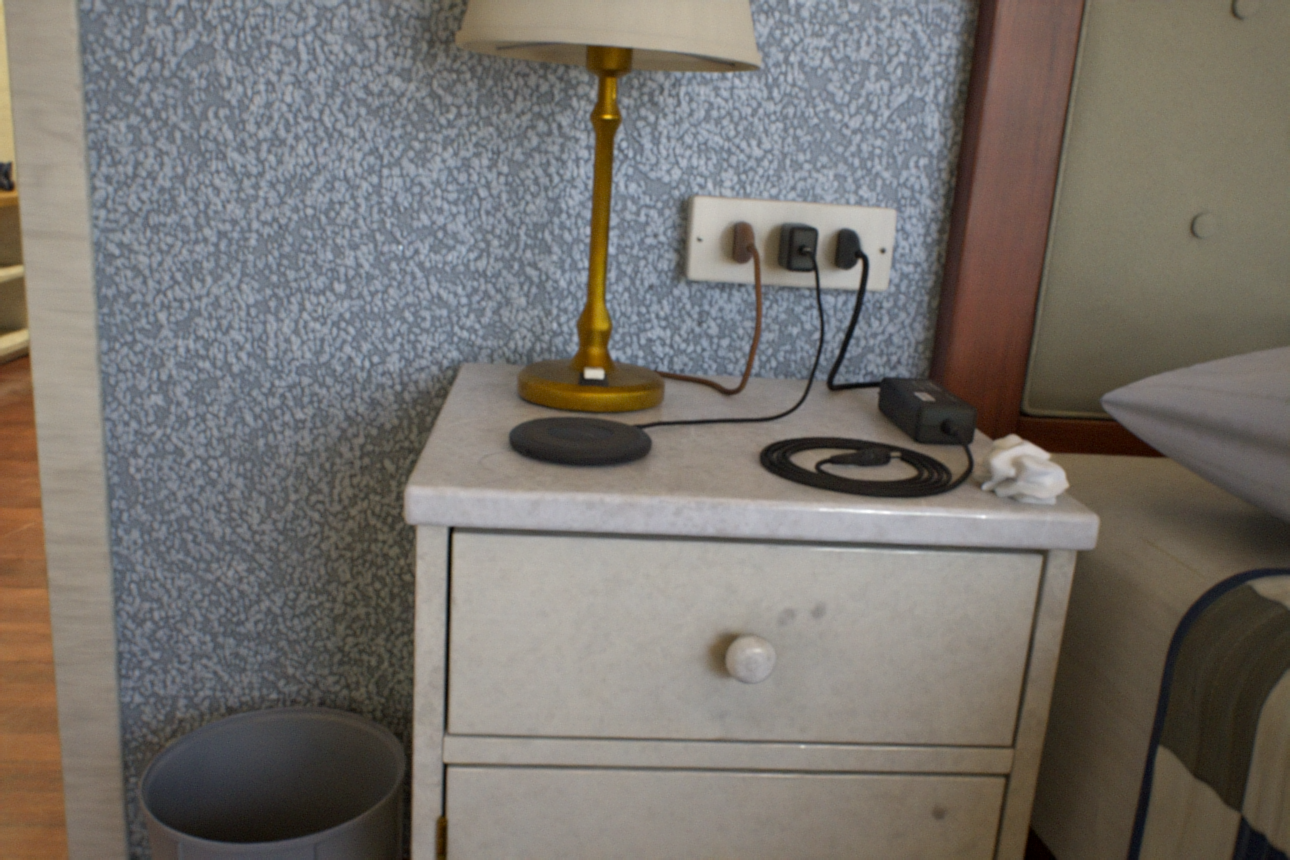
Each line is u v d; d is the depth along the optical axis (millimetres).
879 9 936
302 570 1026
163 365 968
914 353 1016
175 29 899
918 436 793
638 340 993
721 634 672
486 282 970
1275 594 587
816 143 962
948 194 981
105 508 986
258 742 1014
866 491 662
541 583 655
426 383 988
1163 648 646
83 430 965
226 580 1022
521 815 694
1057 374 990
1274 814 533
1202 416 675
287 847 832
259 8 899
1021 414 1010
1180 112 935
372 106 925
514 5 717
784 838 713
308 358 975
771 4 928
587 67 799
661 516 637
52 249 924
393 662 1056
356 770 1020
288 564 1023
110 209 931
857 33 939
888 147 967
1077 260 962
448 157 939
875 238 958
